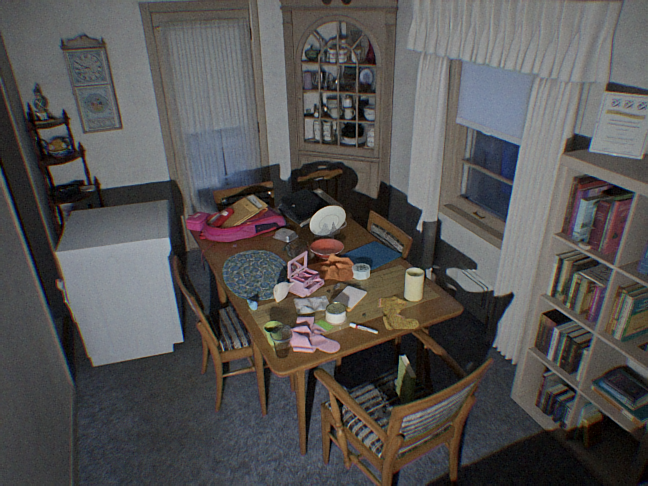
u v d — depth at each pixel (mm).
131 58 3864
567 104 2512
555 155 2654
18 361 2046
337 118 4416
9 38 3496
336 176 4242
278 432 2848
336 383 2235
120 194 4264
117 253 3042
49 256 3612
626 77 2327
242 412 2982
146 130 4133
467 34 2900
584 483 2539
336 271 2920
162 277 3198
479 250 3579
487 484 2542
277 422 2912
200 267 4470
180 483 2570
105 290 3128
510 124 3082
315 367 3314
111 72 3848
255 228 3350
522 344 2860
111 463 2681
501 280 3249
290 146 4687
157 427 2891
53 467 2216
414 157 3833
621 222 2251
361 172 4573
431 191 3748
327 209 3171
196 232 3427
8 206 2504
